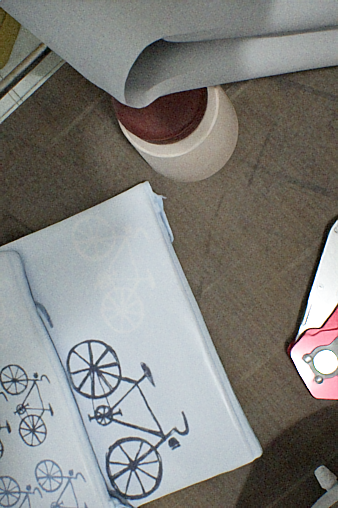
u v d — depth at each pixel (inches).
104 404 11.53
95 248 11.38
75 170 11.92
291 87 11.46
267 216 11.46
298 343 10.93
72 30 4.28
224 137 9.59
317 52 7.38
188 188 11.65
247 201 11.51
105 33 4.11
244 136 11.54
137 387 11.38
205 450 11.16
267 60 6.27
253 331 11.45
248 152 11.53
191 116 7.32
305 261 11.36
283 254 11.41
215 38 4.83
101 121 11.88
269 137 11.49
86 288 11.42
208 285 11.57
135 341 11.34
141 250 11.24
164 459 11.28
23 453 11.40
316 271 11.15
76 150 11.93
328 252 11.04
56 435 11.23
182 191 11.66
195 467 11.20
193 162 9.32
